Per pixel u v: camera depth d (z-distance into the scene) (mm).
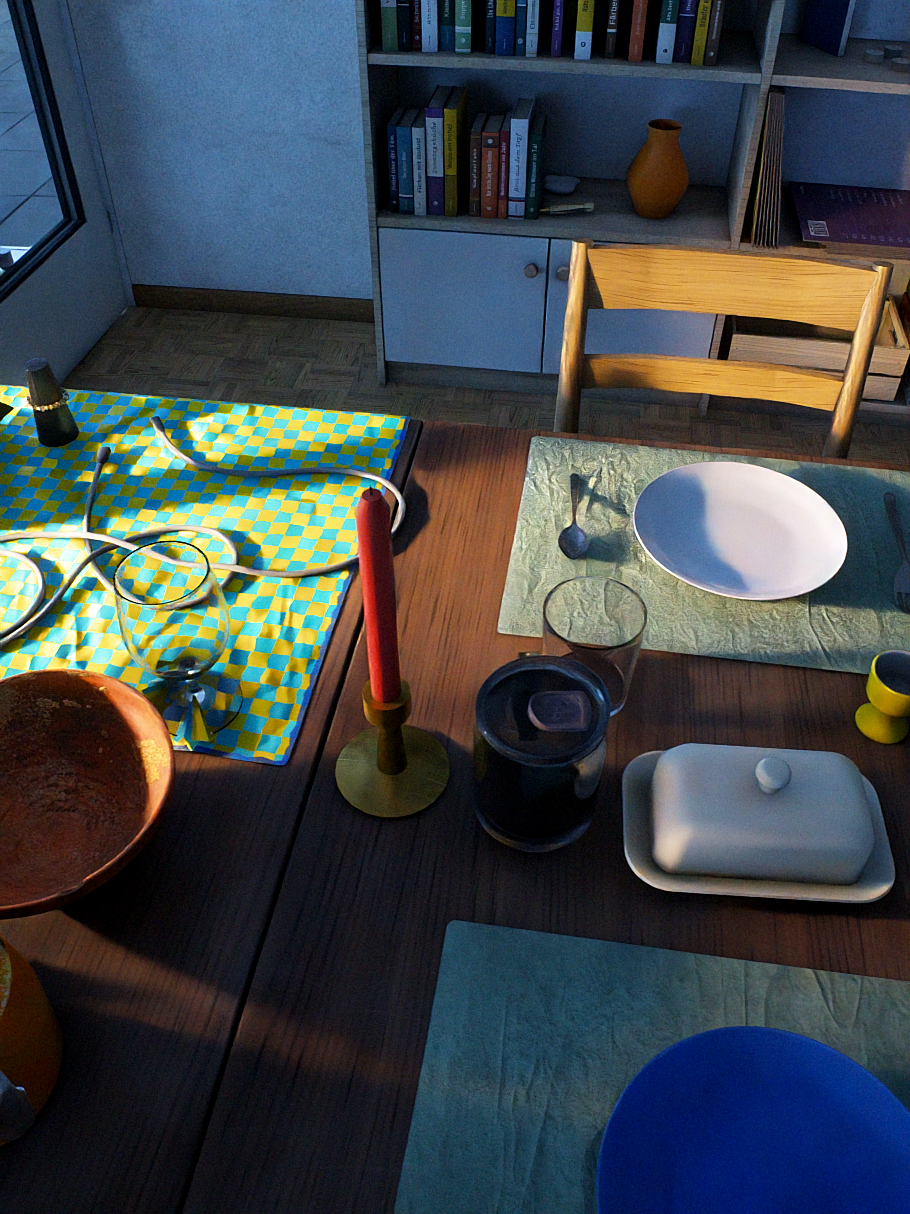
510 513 992
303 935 677
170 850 724
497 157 2107
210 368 2589
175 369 2588
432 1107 595
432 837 731
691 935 675
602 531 968
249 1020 635
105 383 2544
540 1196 559
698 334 2280
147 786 721
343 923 683
